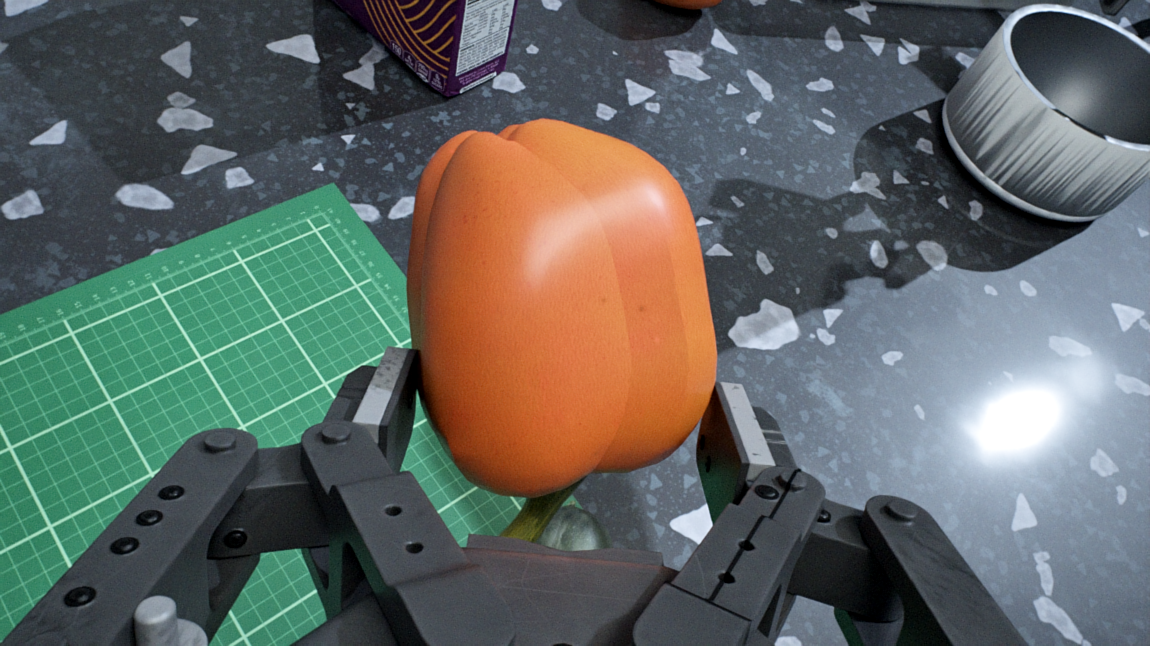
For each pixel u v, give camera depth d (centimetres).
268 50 62.4
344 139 59.3
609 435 17.3
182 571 12.1
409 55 62.1
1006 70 64.7
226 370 47.9
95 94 56.9
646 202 17.0
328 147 58.6
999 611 12.8
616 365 17.0
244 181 55.6
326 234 54.3
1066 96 73.8
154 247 51.5
